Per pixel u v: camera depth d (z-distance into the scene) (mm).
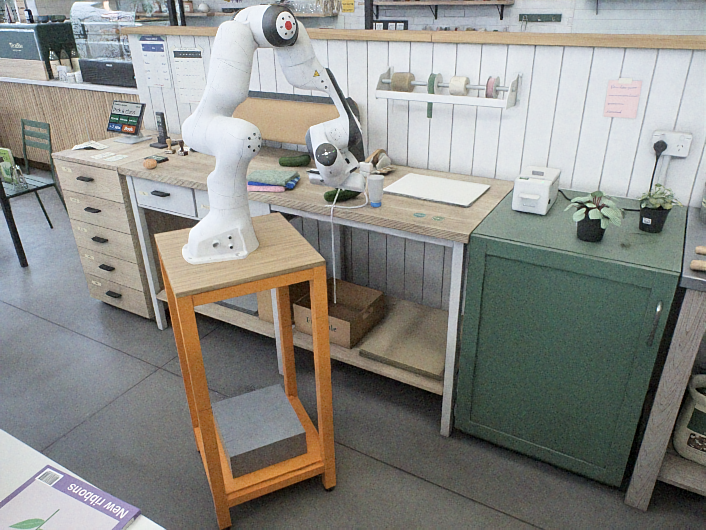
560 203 1996
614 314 1633
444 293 2622
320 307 1617
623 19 4452
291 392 2204
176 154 2701
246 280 1477
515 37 1995
